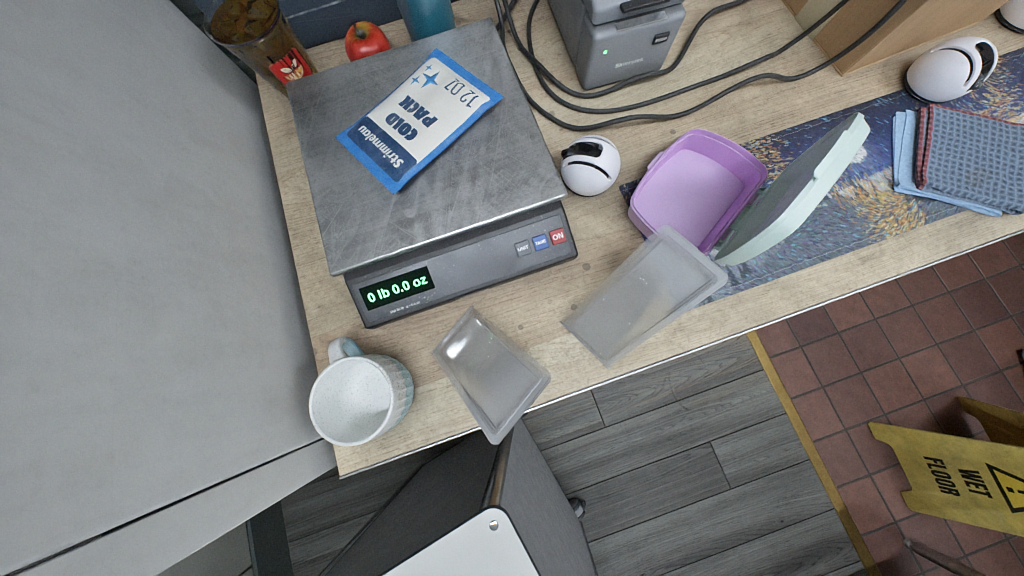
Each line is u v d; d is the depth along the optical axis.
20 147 0.237
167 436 0.264
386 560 0.488
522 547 0.400
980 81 0.433
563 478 1.200
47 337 0.217
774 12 0.522
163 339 0.287
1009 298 1.263
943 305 1.269
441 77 0.415
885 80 0.487
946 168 0.437
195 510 0.267
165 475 0.254
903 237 0.435
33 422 0.198
